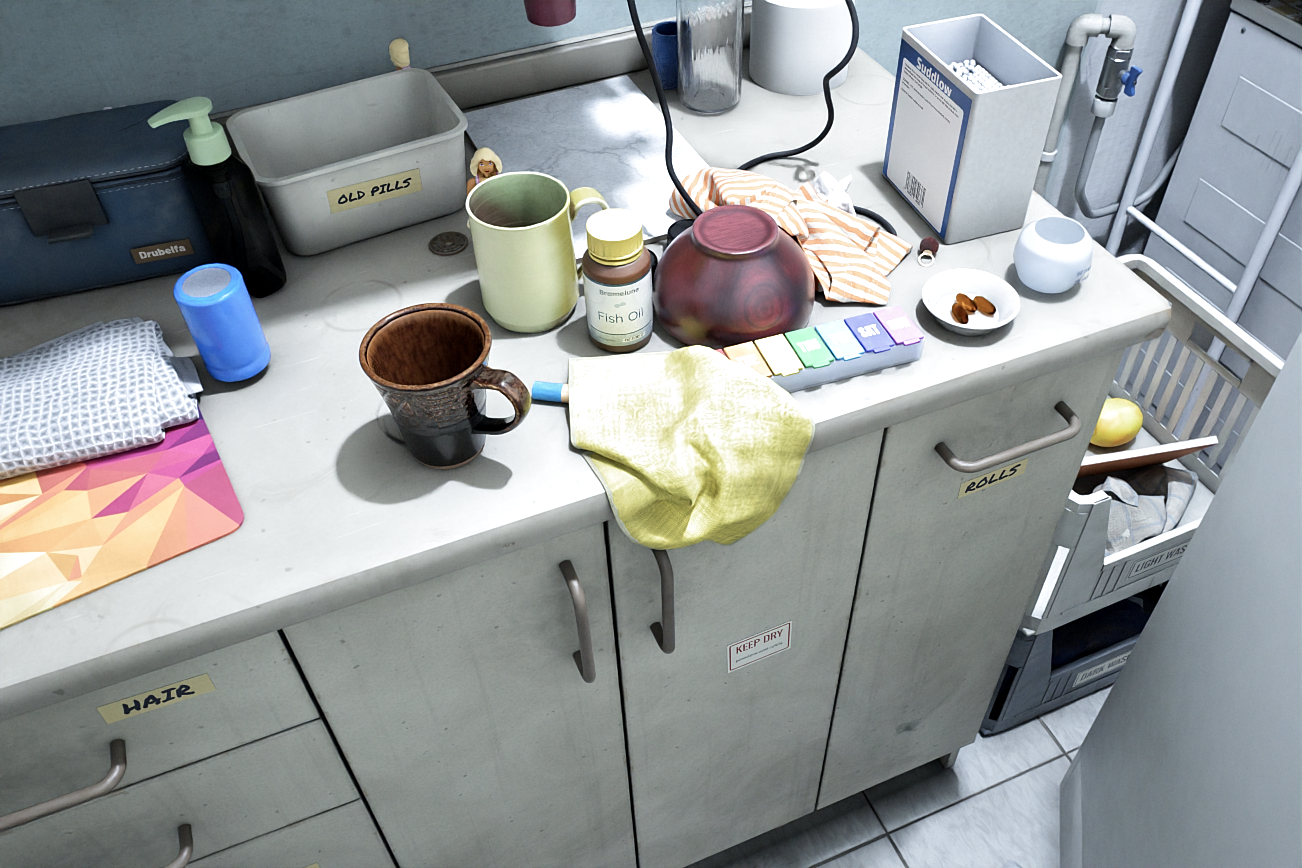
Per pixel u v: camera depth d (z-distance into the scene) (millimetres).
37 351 846
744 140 1100
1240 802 873
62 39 973
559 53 1158
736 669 1056
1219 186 1517
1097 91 1470
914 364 852
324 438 810
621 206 1008
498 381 717
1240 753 890
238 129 983
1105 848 1238
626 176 1044
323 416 827
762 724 1162
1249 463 985
